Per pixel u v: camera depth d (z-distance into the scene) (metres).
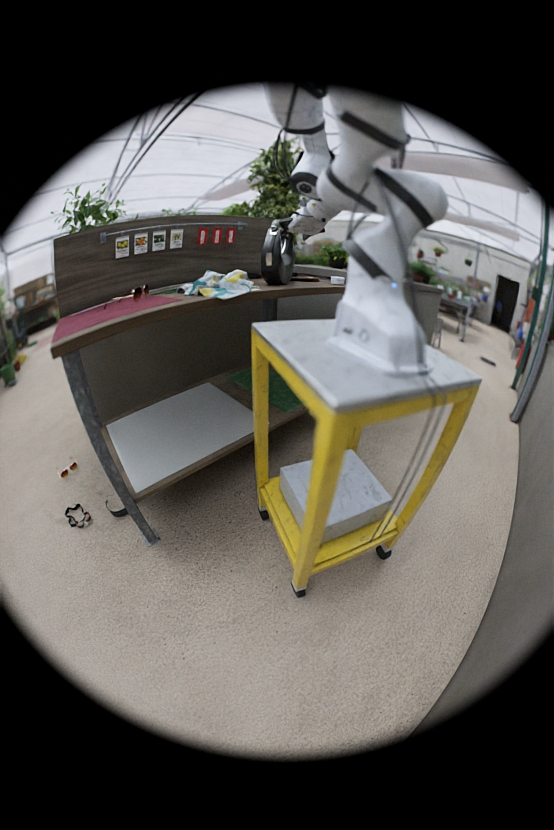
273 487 0.877
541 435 0.994
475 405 1.887
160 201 5.167
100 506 0.952
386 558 0.830
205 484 1.142
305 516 0.490
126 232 0.735
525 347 2.016
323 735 0.309
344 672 0.506
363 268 0.392
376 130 0.168
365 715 0.358
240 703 0.406
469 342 3.858
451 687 0.352
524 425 1.474
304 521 0.502
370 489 0.750
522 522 0.772
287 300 1.568
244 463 1.269
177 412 1.170
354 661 0.537
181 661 0.501
